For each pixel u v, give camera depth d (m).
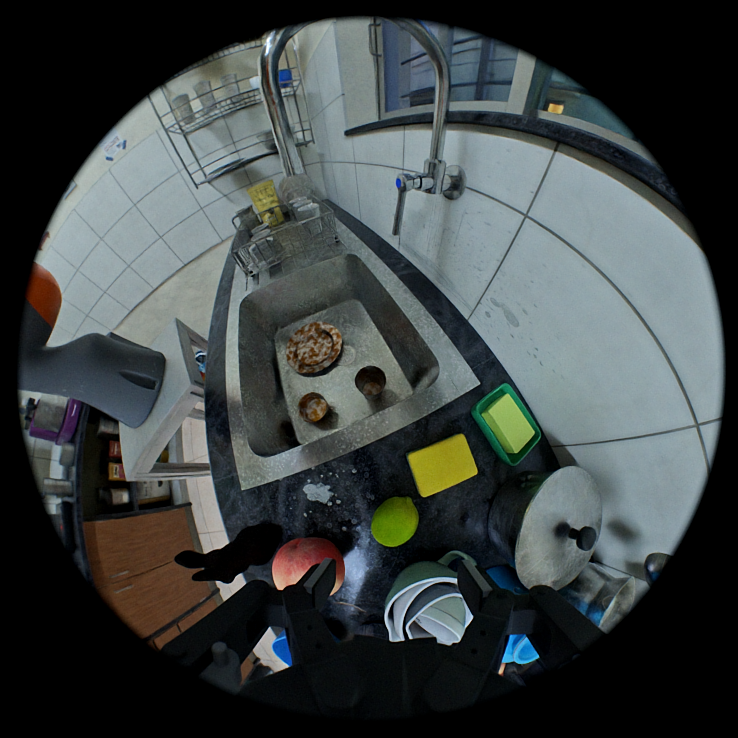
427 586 0.110
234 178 0.465
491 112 0.063
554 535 0.096
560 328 0.154
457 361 0.289
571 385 0.159
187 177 0.335
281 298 0.479
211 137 0.255
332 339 0.532
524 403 0.250
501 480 0.205
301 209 0.426
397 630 0.076
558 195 0.082
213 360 0.331
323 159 0.521
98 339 0.143
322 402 0.456
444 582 0.124
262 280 0.434
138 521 0.380
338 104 0.213
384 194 0.346
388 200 0.349
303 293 0.502
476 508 0.193
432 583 0.112
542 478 0.146
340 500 0.214
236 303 0.403
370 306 0.525
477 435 0.238
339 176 0.495
